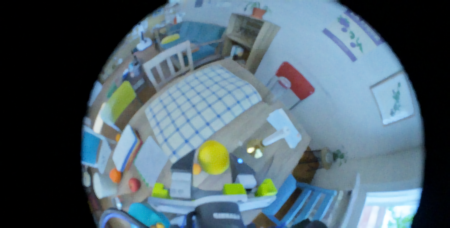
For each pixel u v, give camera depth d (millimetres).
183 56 698
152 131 297
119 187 157
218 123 400
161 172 296
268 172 455
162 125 314
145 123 281
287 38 520
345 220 466
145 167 263
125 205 131
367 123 545
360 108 536
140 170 248
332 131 1014
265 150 468
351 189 644
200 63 963
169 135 312
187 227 51
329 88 692
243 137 442
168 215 270
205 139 377
